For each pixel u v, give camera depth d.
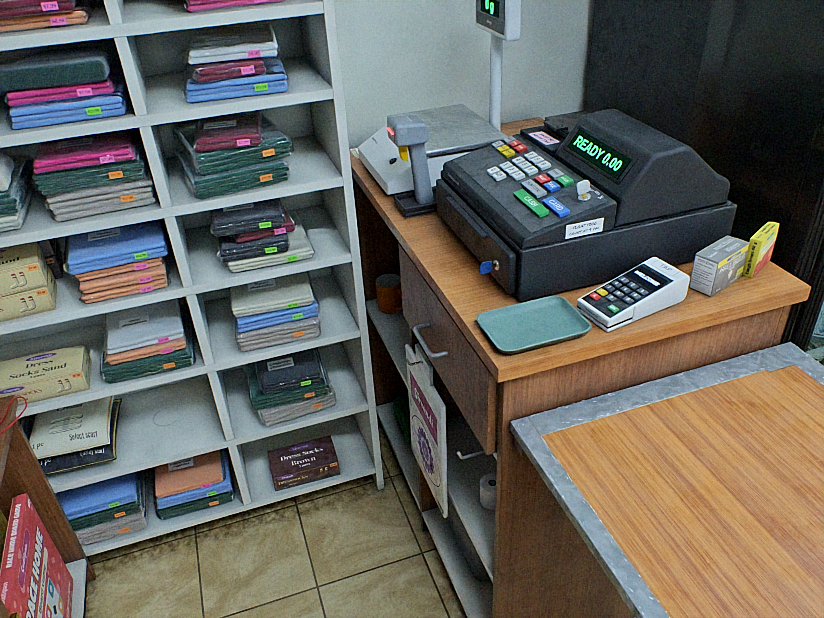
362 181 1.661
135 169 1.434
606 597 1.563
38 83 1.287
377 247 2.015
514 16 1.473
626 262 1.216
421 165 1.452
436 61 1.819
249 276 1.616
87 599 1.881
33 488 1.704
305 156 1.677
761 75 1.342
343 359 2.126
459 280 1.262
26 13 1.215
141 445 1.856
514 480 1.226
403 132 1.381
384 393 2.325
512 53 1.877
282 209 1.670
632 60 1.712
